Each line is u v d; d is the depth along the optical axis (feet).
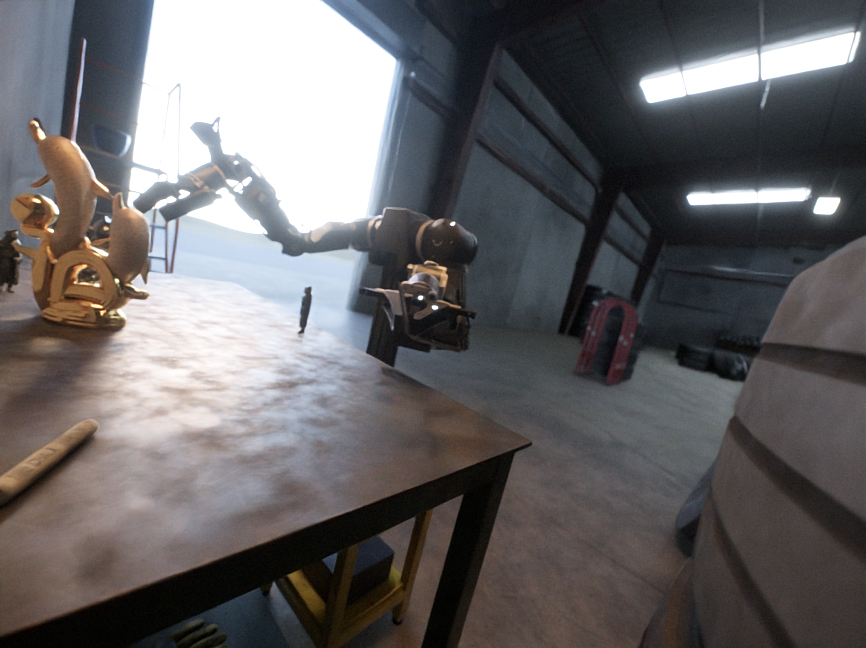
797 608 0.436
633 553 5.600
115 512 0.771
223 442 1.134
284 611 3.458
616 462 9.154
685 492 8.278
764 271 68.551
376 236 3.032
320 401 1.631
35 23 4.571
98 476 0.861
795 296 0.733
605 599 4.534
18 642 0.542
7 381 1.165
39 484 0.790
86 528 0.714
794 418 0.557
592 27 25.646
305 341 2.628
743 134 34.832
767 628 0.485
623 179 45.558
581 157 42.543
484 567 4.634
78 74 8.286
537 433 9.937
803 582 0.439
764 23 22.469
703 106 31.970
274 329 2.767
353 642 3.321
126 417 1.137
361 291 1.737
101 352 1.582
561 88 33.144
